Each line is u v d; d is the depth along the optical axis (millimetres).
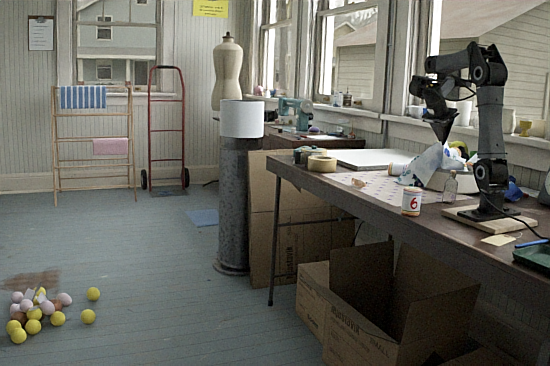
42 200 3792
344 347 1589
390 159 1966
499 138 1138
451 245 1017
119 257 2680
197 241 3016
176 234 3131
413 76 1473
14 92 3817
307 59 3315
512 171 1727
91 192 4131
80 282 2316
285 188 2390
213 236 3126
